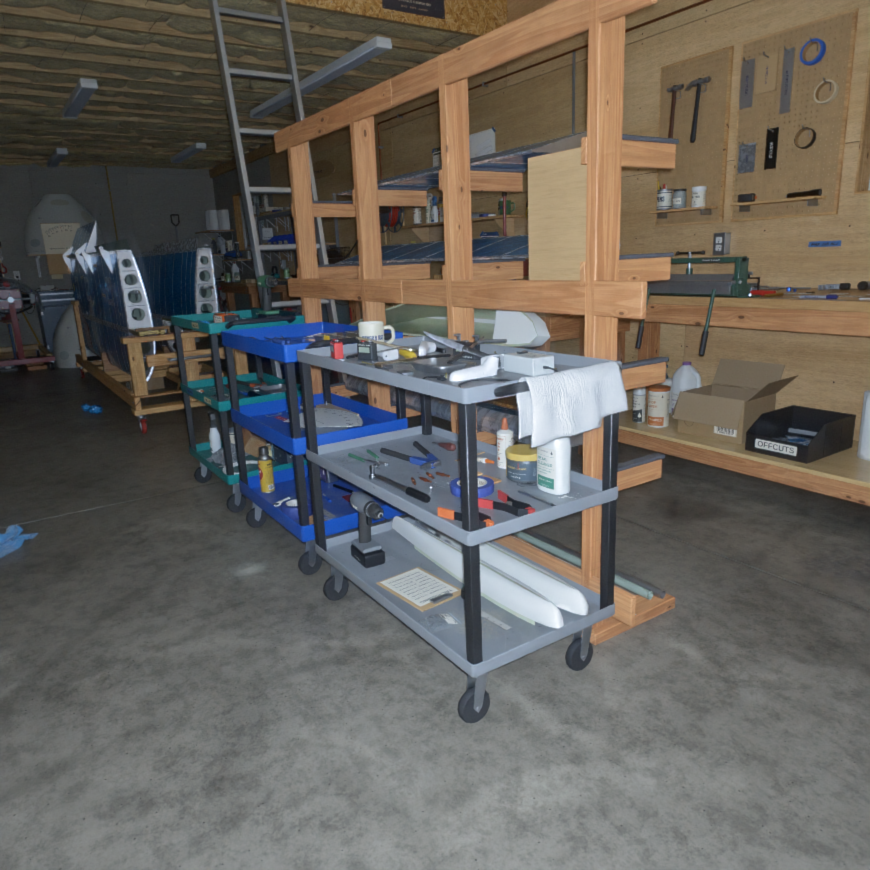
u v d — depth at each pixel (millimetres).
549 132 4492
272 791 1488
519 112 4691
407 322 3203
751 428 3048
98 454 4276
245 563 2628
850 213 3065
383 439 2368
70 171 9367
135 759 1602
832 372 3250
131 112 6356
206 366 5995
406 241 6168
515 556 2037
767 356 3506
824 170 3102
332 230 7355
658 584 2330
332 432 2391
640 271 1884
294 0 3836
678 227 3810
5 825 1426
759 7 3239
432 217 5546
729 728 1623
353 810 1427
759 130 3316
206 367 5997
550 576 1957
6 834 1403
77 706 1807
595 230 1713
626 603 1848
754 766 1502
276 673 1915
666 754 1548
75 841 1379
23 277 9291
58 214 9173
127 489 3572
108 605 2344
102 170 9574
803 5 3077
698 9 3492
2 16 3897
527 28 1785
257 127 7400
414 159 5839
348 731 1667
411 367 1896
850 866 1253
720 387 3481
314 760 1575
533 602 1786
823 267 3202
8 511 3315
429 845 1335
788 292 3002
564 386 1436
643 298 1632
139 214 9939
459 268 2267
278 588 2415
